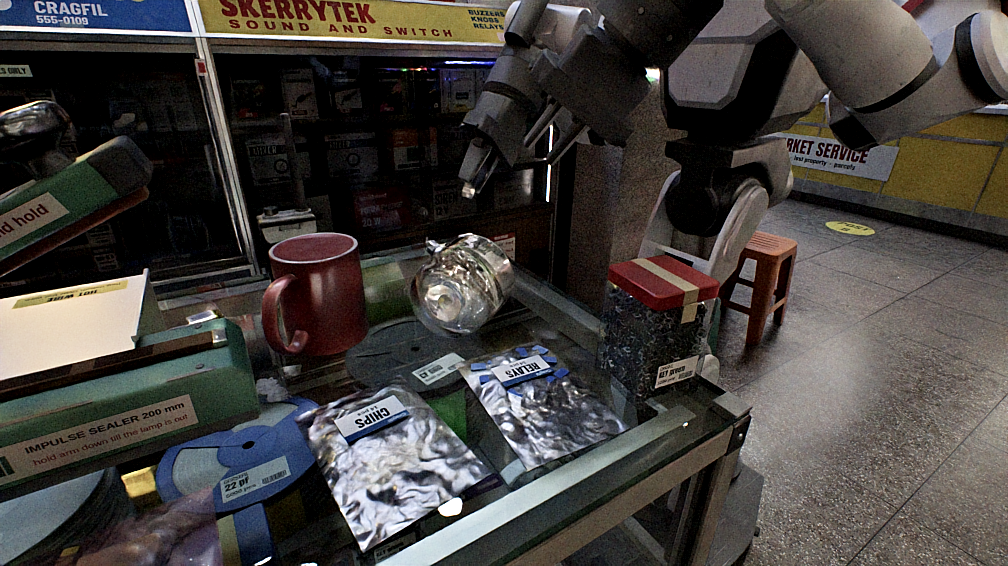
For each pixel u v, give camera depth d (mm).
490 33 1724
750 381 1951
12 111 247
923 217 3744
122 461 317
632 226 2077
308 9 1428
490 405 379
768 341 2235
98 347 343
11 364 323
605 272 2124
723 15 662
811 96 749
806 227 3811
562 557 302
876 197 3984
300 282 411
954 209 3575
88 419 298
